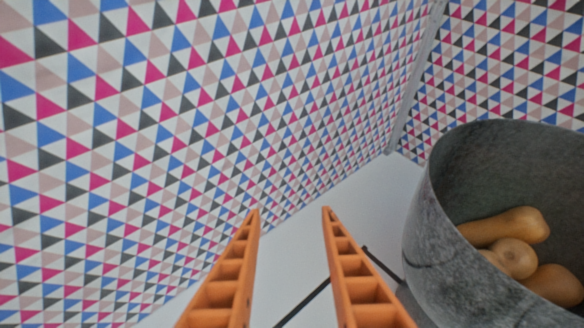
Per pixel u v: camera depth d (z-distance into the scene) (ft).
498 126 1.393
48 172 1.021
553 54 1.714
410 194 2.586
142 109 1.113
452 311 1.119
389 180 2.703
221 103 1.335
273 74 1.441
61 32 0.837
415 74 2.366
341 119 2.088
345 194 2.588
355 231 2.323
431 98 2.419
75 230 1.213
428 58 2.287
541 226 1.423
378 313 0.327
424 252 1.160
